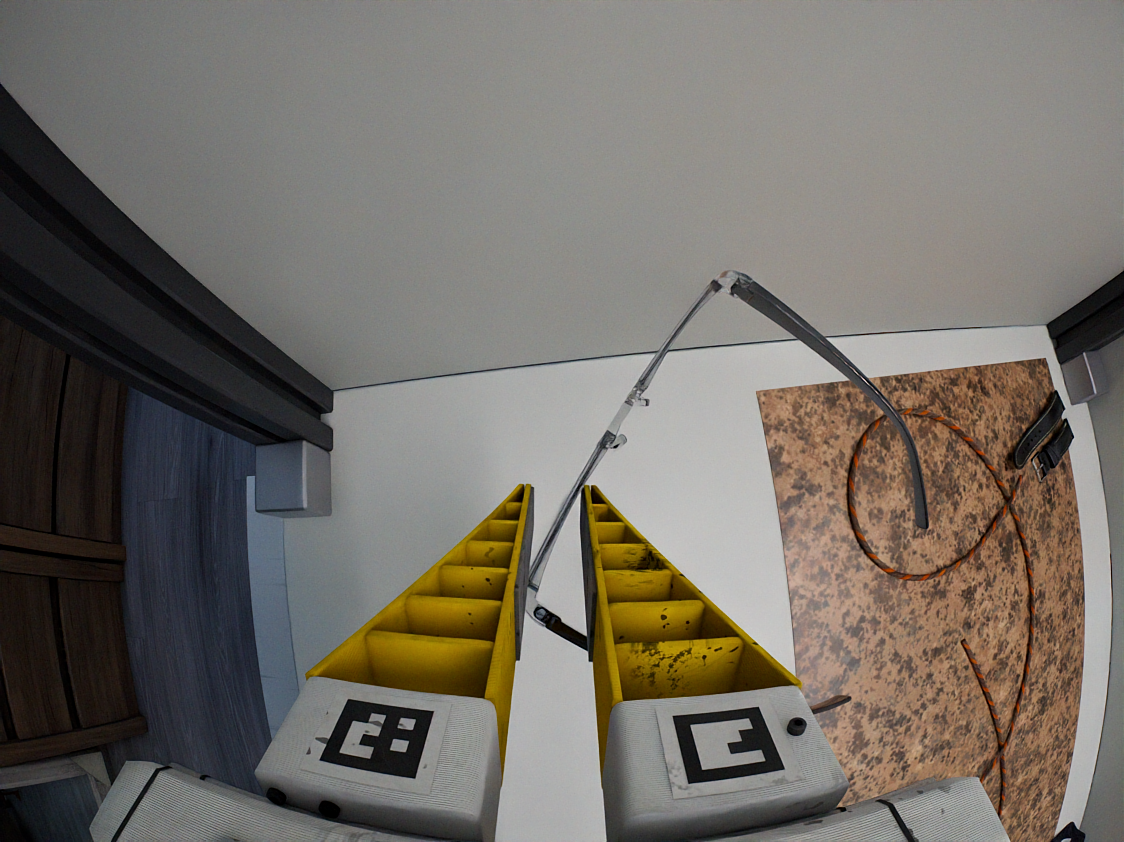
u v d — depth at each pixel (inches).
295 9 3.15
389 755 2.19
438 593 4.40
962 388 11.97
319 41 3.59
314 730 2.28
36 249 3.24
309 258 7.02
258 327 8.69
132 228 4.99
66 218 3.80
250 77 3.72
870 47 3.92
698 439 11.84
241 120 4.22
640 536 5.17
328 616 10.86
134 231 5.04
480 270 8.16
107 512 40.32
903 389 12.01
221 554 42.16
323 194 5.76
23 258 3.05
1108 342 10.07
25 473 28.67
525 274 8.46
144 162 4.20
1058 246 7.55
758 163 6.07
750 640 3.28
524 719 10.18
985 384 11.99
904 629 10.29
